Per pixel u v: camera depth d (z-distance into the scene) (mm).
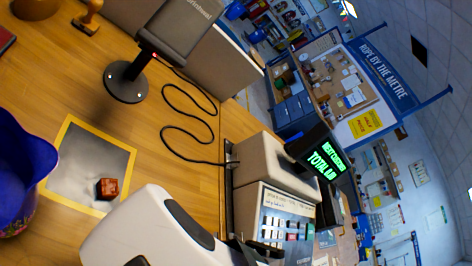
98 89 264
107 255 61
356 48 3617
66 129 197
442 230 2501
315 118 3039
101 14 307
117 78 294
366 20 4304
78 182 189
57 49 206
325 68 3928
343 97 3286
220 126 516
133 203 73
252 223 356
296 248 453
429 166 3448
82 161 204
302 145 409
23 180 120
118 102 292
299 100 3217
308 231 516
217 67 472
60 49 211
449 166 2670
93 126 238
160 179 304
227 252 79
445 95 2150
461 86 1541
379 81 2979
